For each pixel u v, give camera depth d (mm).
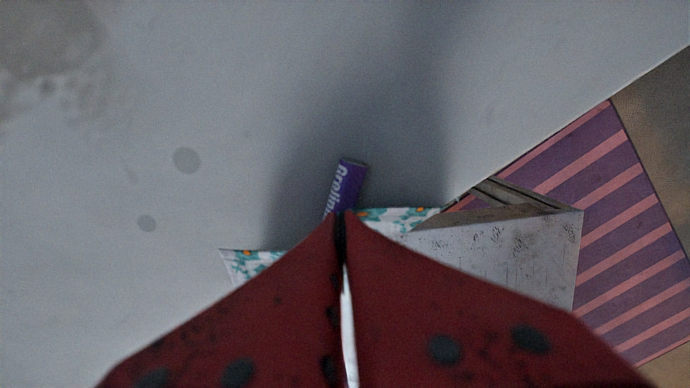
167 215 138
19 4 111
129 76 120
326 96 123
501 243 343
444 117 126
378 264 59
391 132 128
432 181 135
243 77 121
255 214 138
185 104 123
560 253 348
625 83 123
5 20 113
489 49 119
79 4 112
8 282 148
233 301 52
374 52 118
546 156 988
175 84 121
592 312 1180
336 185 122
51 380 167
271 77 121
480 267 353
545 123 128
